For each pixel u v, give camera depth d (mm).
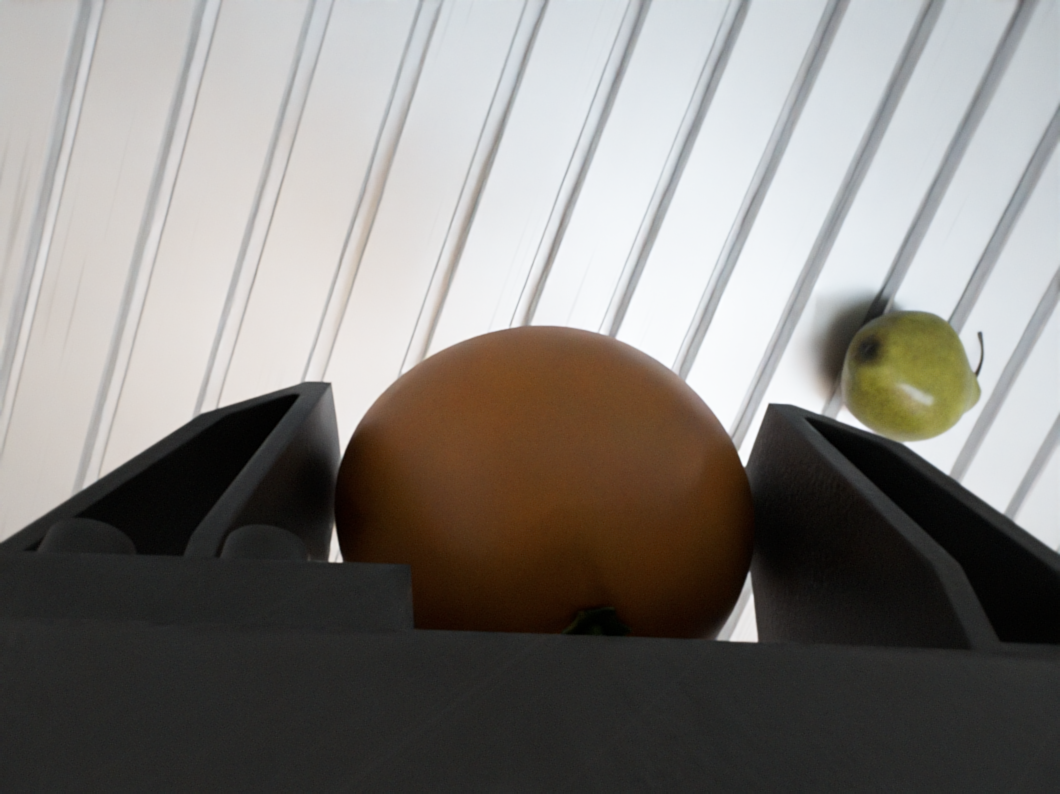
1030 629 78
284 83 370
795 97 410
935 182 431
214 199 381
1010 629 80
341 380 412
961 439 463
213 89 368
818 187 413
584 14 377
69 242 379
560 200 411
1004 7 399
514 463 78
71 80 367
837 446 91
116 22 356
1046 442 478
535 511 76
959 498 80
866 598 70
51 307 386
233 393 407
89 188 373
